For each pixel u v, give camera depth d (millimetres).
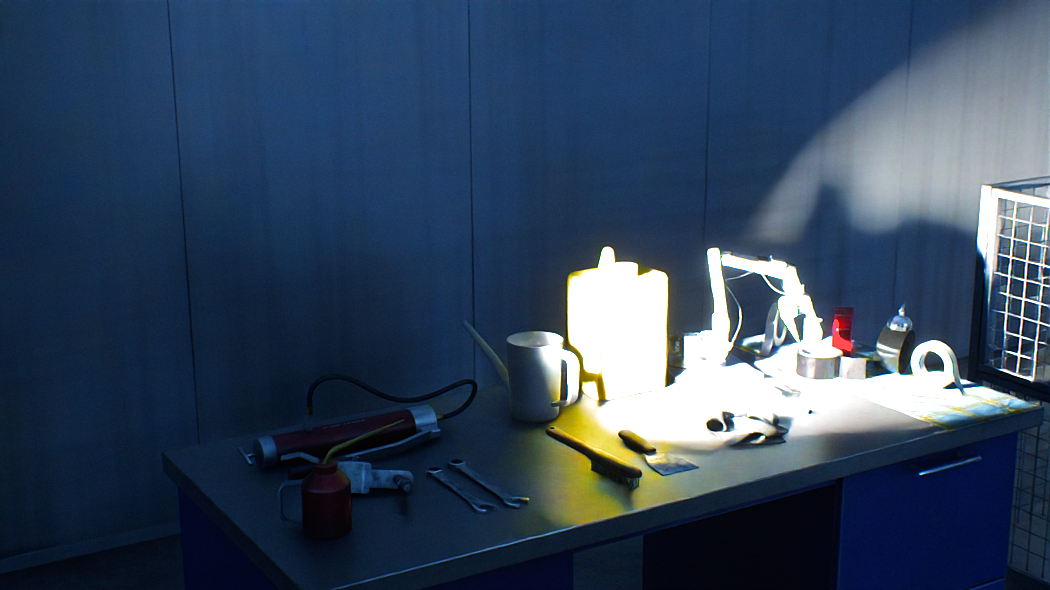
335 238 4509
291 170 4384
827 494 2820
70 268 4110
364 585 2230
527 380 2870
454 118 4629
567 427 2870
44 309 4098
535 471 2650
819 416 2923
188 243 4270
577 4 4768
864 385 3105
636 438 2762
